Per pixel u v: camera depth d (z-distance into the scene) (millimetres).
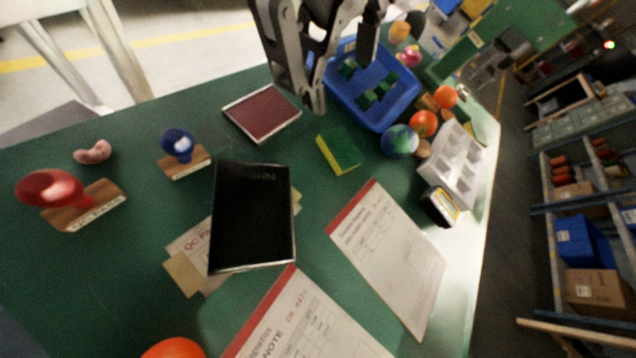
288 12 94
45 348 146
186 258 200
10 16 271
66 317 156
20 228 165
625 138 2291
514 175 2404
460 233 391
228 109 278
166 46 1161
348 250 275
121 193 187
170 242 201
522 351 1319
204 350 179
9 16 270
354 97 428
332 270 257
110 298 169
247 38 1470
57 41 932
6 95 777
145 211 203
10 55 835
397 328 261
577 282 1527
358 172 346
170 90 1061
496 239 1715
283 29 99
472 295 337
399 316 267
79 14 1028
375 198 335
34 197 130
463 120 618
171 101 261
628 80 3116
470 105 640
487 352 1203
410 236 332
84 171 196
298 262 244
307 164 309
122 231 190
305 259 249
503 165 2393
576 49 4058
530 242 1923
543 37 454
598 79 3281
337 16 117
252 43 1470
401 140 340
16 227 164
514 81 4456
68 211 167
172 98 264
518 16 458
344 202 308
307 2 107
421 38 3067
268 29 105
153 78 1049
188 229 212
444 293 315
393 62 535
